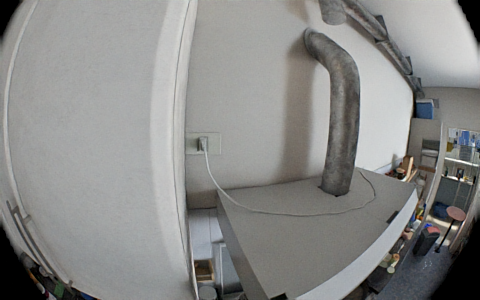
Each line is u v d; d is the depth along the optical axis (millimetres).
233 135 545
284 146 612
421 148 1080
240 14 505
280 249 255
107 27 111
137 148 141
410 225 756
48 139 95
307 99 628
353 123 449
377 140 891
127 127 136
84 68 110
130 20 120
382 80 879
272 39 554
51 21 63
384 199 375
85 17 95
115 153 133
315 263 201
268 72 562
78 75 108
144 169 145
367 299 308
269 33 548
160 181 153
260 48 543
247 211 409
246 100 547
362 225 280
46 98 89
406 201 308
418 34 483
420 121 1131
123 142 136
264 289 158
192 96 490
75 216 112
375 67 830
